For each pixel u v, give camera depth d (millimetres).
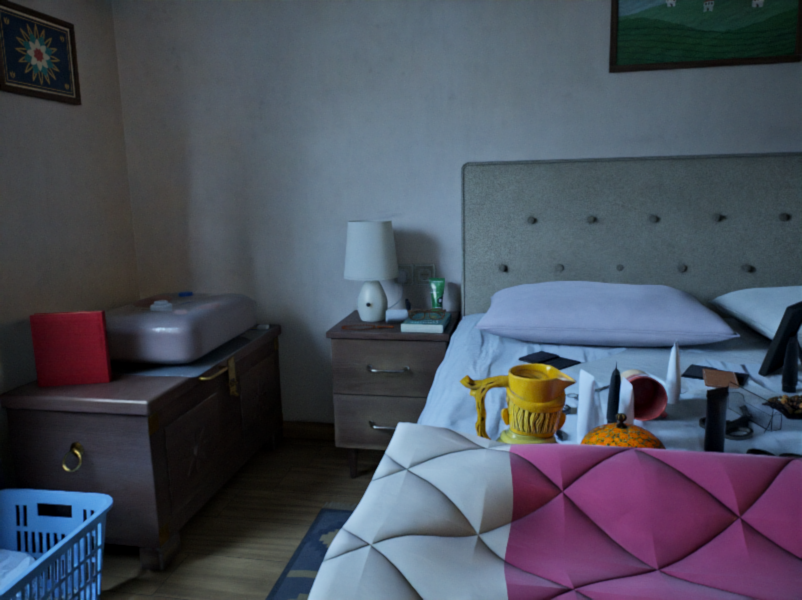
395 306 2423
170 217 2543
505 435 992
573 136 2189
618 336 1661
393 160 2326
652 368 1515
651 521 656
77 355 1736
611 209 2119
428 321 2068
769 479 681
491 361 1610
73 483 1699
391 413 2085
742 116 2076
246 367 2202
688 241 2085
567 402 1298
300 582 1621
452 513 636
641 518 659
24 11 1971
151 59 2441
